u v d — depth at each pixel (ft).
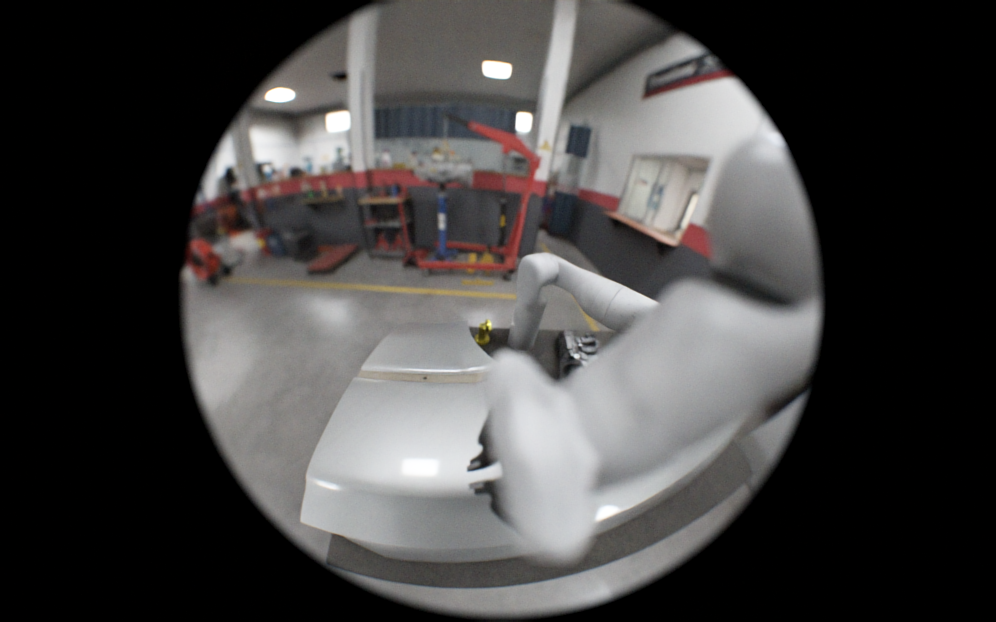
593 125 10.175
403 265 8.466
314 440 2.647
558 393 0.313
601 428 0.241
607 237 10.065
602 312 1.158
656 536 0.717
